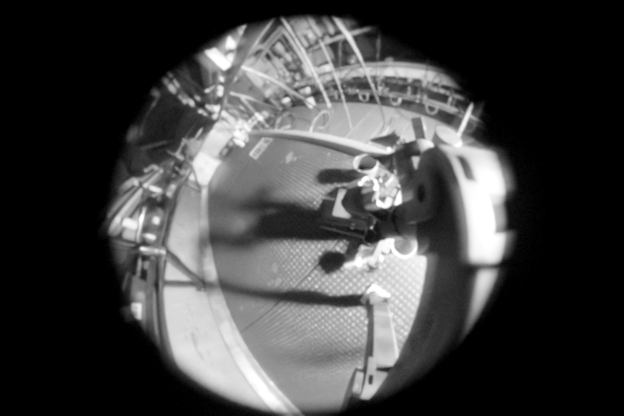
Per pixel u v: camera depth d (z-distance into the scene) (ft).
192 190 5.870
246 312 2.020
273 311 1.737
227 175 5.121
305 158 2.500
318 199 2.006
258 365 1.374
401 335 0.761
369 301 0.868
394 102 4.866
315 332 1.297
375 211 0.532
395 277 1.111
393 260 1.193
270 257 2.133
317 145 2.566
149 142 3.489
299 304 1.580
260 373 1.208
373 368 0.205
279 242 2.133
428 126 3.318
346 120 6.143
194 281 2.194
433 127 3.147
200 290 2.354
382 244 0.583
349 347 0.995
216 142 6.439
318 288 1.541
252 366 1.318
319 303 1.453
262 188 2.943
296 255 1.884
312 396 0.670
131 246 0.691
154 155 3.842
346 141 1.917
